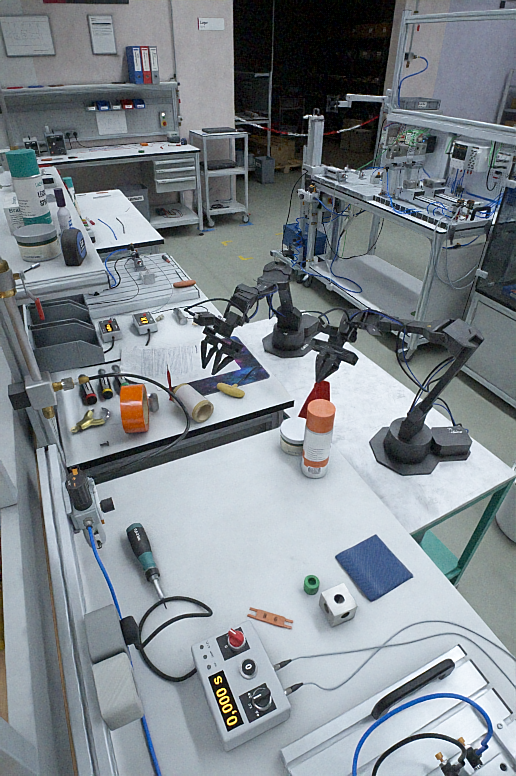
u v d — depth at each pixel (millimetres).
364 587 859
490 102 6550
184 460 1141
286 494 1055
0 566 816
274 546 944
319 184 3394
